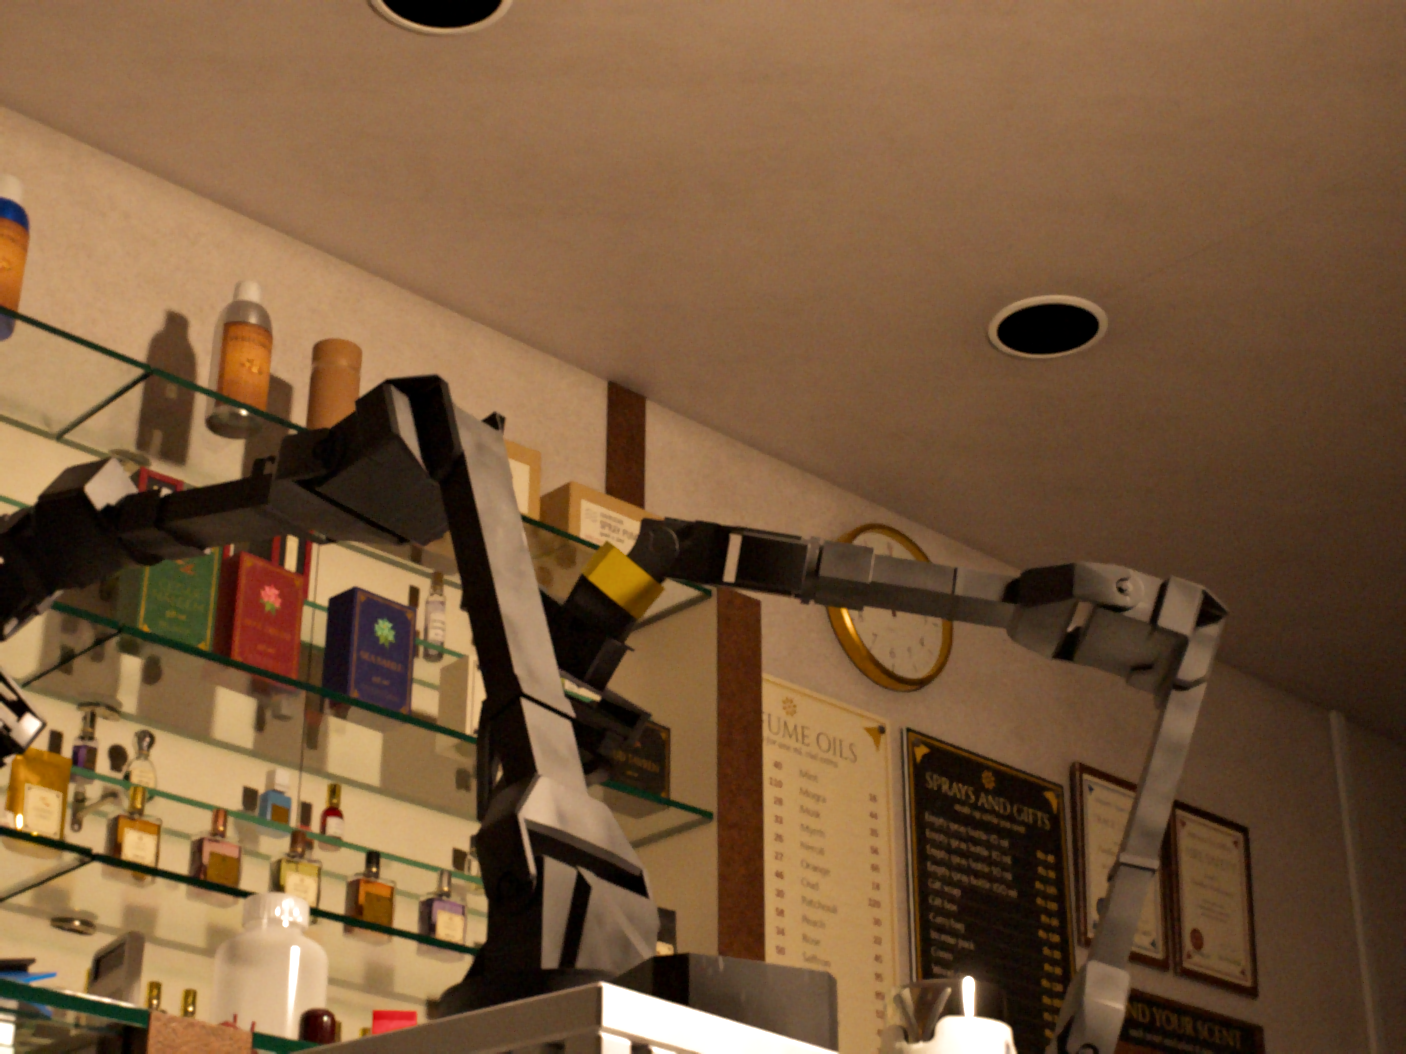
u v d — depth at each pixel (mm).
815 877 3945
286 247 3614
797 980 919
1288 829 5090
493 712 1152
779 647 4109
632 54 3217
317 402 3288
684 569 1525
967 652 4488
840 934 3941
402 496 1281
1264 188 3496
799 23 3155
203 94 3299
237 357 3180
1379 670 5163
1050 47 3197
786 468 4290
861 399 4080
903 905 4109
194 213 3507
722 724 3538
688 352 3938
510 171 3468
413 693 3486
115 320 3337
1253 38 3176
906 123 3357
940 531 4545
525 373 3892
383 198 3532
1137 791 1489
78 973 2946
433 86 3282
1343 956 5076
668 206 3549
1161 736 1475
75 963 2948
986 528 4533
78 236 3341
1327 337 3884
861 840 4059
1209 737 4990
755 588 1502
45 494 1404
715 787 3495
